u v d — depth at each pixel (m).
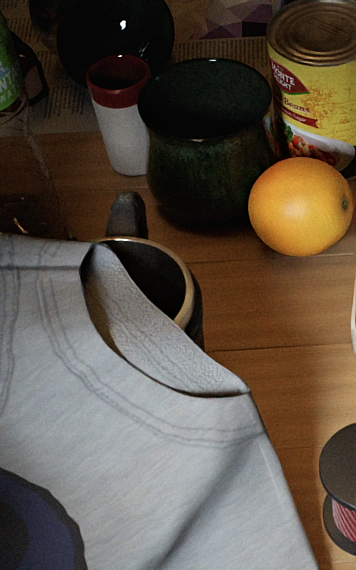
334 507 0.641
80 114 0.881
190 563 0.621
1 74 0.693
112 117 0.793
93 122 0.875
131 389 0.604
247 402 0.609
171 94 0.793
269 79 0.902
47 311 0.612
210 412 0.600
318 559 0.645
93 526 0.594
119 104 0.784
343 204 0.753
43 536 0.584
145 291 0.680
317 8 0.787
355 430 0.635
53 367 0.602
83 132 0.870
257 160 0.770
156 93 0.780
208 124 0.830
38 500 0.595
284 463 0.684
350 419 0.703
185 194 0.773
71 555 0.583
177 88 0.793
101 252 0.643
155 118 0.788
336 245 0.792
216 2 0.966
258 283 0.772
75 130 0.870
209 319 0.754
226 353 0.736
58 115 0.881
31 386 0.608
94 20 0.908
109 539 0.590
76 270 0.626
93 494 0.603
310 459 0.686
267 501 0.627
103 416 0.607
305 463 0.684
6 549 0.568
